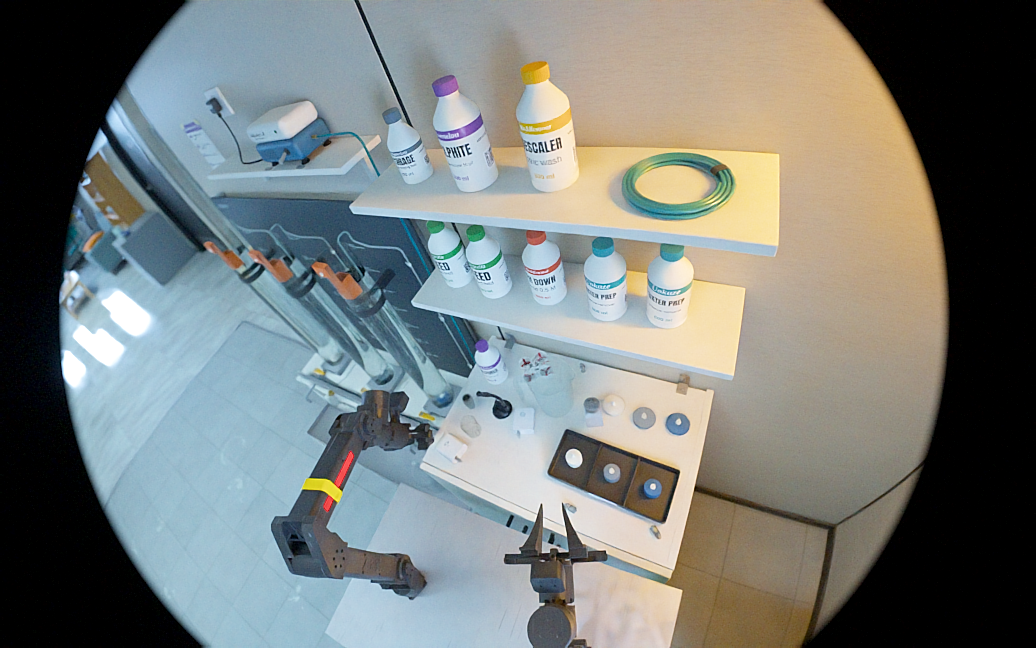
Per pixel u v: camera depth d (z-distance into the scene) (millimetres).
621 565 911
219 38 778
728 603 1321
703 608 1336
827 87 411
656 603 720
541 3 493
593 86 556
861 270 567
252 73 832
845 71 383
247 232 1495
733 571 1385
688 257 721
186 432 2657
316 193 1124
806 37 381
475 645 751
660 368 1044
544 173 553
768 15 386
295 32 693
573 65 544
